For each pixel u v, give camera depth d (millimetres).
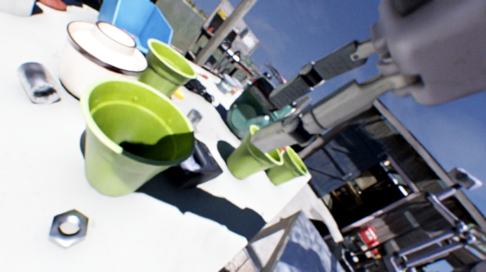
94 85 131
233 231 299
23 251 106
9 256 98
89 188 175
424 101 51
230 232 293
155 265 175
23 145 147
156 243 192
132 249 169
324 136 4456
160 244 195
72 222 144
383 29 56
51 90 192
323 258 566
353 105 68
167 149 211
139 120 210
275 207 476
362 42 80
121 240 167
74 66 192
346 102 69
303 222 642
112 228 168
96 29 193
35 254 111
